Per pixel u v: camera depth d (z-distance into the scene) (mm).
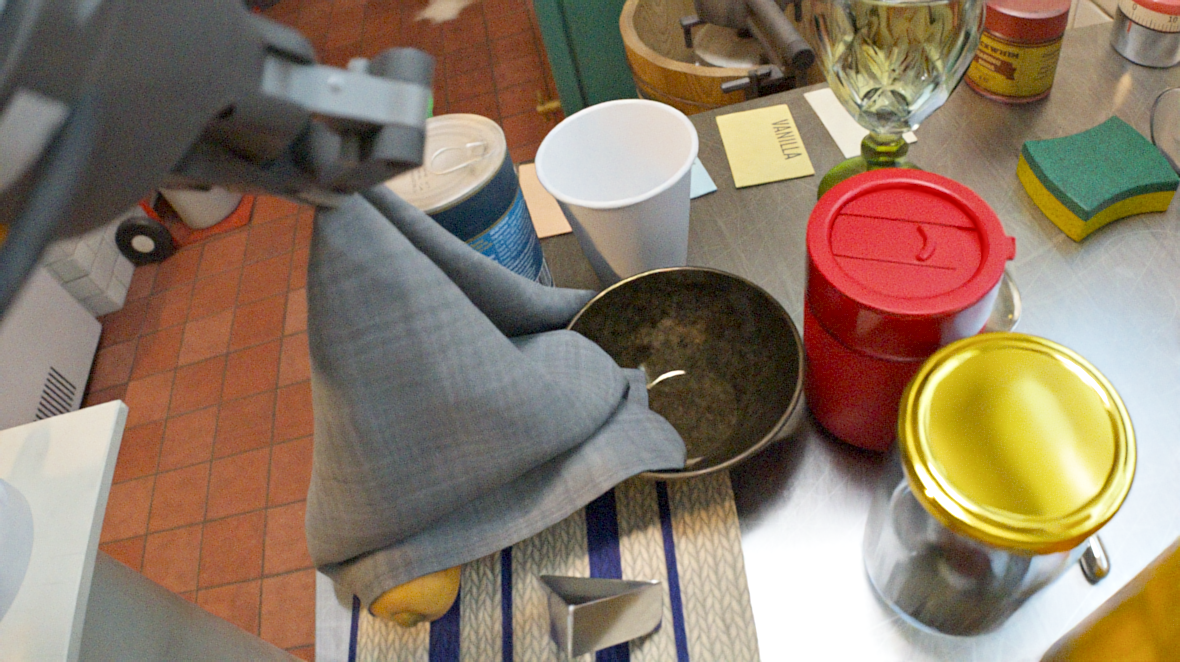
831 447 373
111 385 1826
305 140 199
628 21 920
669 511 366
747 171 506
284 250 2000
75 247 1856
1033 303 396
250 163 168
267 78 138
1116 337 370
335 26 2813
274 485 1526
